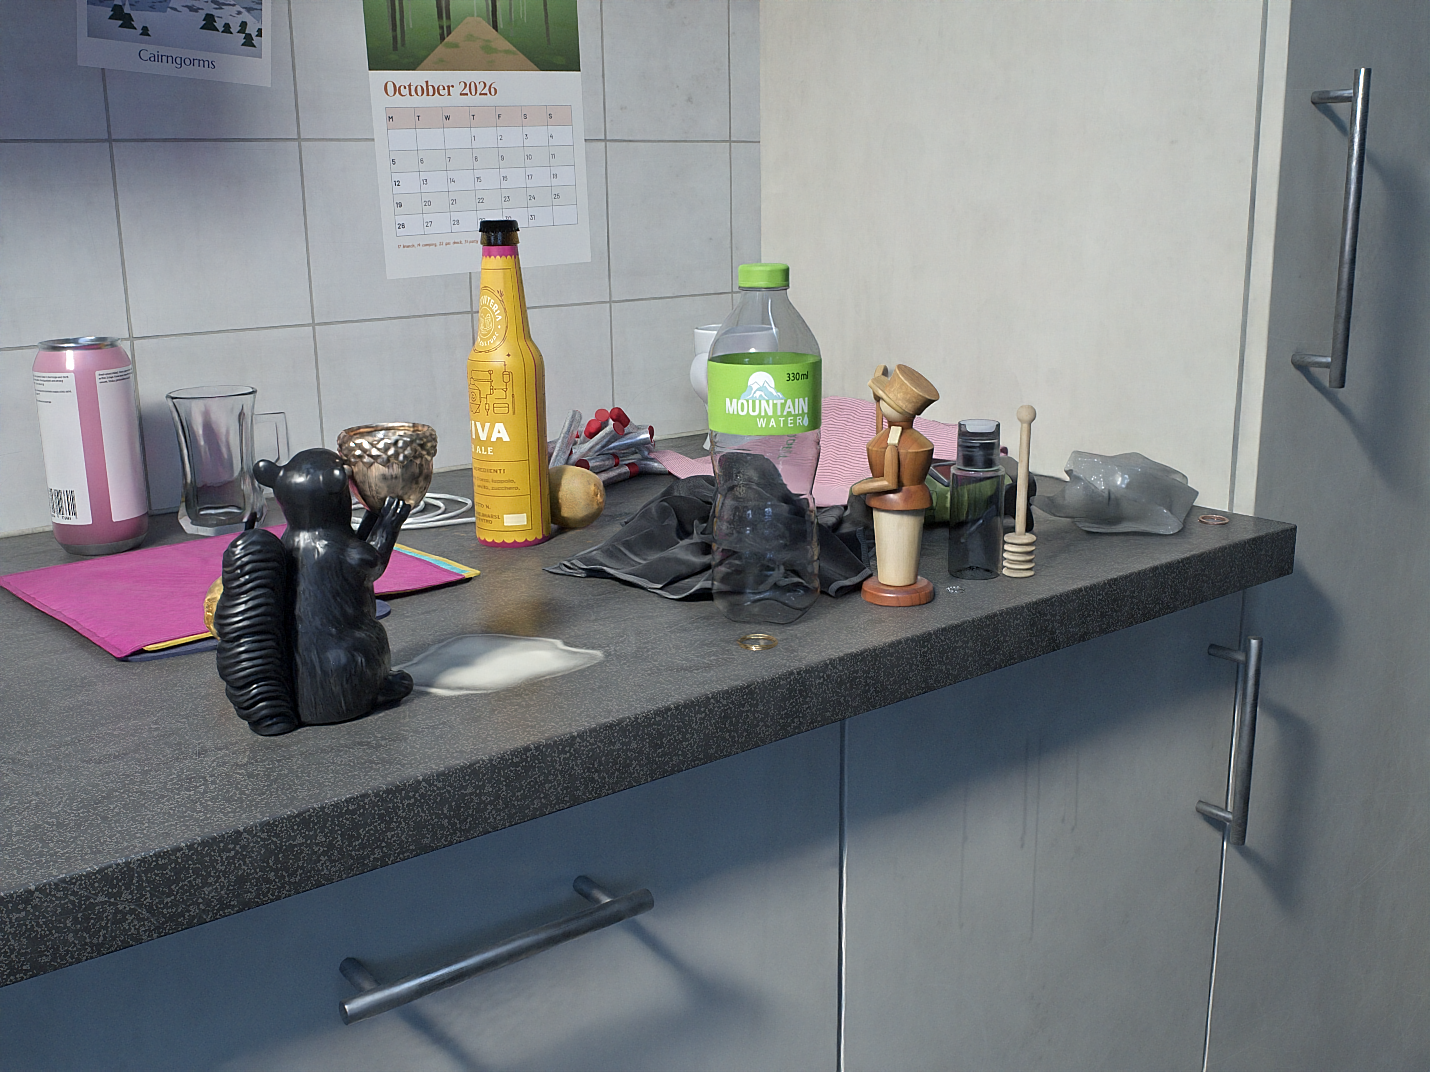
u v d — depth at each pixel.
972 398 1.264
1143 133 1.081
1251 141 1.011
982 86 1.197
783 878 0.821
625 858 0.744
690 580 0.903
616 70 1.314
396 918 0.664
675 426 1.433
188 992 0.606
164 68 1.069
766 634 0.800
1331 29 1.011
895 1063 0.918
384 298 1.215
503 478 0.988
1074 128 1.130
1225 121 1.025
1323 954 1.277
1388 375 1.153
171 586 0.887
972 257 1.237
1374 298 1.117
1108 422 1.151
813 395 0.787
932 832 0.897
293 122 1.139
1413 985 1.420
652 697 0.704
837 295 1.381
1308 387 1.079
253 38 1.106
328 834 0.592
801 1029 0.855
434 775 0.619
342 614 0.665
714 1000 0.804
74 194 1.047
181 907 0.557
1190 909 1.114
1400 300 1.143
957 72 1.216
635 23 1.318
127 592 0.875
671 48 1.347
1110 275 1.126
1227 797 1.120
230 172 1.115
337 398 1.206
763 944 0.821
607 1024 0.758
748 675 0.734
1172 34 1.047
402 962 0.671
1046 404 1.199
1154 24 1.057
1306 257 1.044
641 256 1.370
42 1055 0.572
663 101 1.353
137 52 1.055
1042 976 1.003
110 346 0.979
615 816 0.735
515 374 0.972
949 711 0.885
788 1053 0.852
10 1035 0.562
